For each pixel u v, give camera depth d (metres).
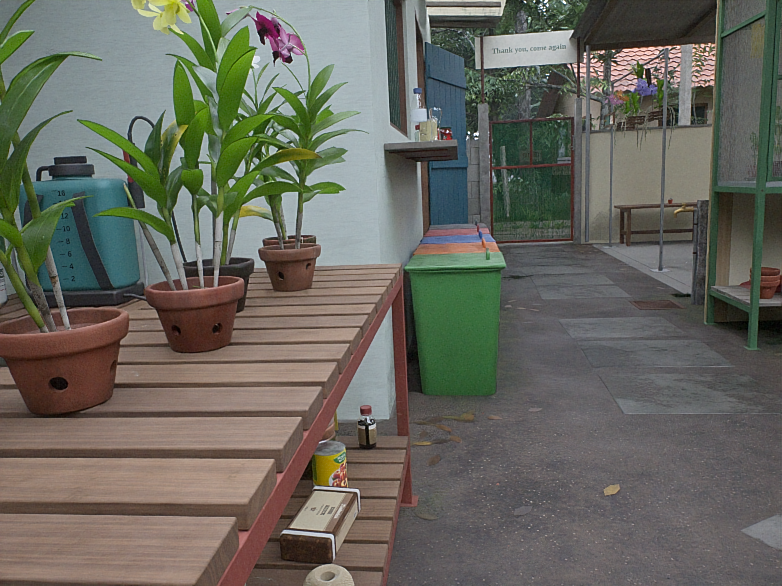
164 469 0.489
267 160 1.134
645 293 4.390
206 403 0.634
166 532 0.398
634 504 1.646
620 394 2.444
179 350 0.833
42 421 0.605
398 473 1.456
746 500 1.639
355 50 2.092
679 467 1.835
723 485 1.721
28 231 0.597
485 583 1.357
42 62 0.570
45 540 0.395
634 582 1.336
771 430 2.059
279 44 1.156
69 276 1.995
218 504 0.434
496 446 2.037
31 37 2.204
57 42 2.197
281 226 1.472
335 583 0.956
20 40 0.531
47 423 0.599
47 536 0.400
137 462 0.504
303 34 2.101
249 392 0.662
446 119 5.976
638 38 7.271
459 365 2.497
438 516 1.633
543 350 3.110
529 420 2.237
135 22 2.155
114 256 1.982
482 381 2.500
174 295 0.791
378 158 2.220
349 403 2.319
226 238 1.049
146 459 0.509
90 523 0.413
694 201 7.330
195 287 0.906
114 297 1.979
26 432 0.578
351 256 2.219
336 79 2.115
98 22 2.169
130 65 2.184
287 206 2.212
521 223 7.654
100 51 2.186
